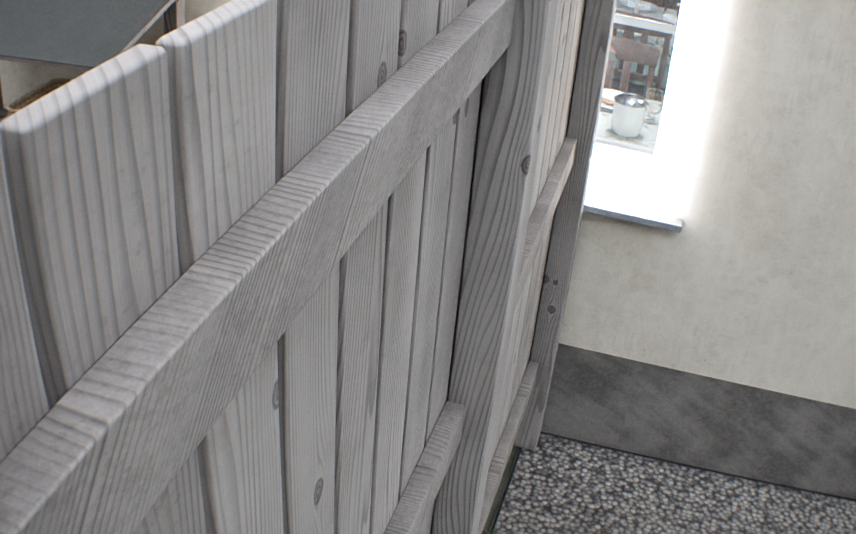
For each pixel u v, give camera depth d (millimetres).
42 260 341
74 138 341
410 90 704
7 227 312
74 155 344
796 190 2219
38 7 2233
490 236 1192
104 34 2112
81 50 2069
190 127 433
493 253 1203
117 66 370
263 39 489
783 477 2659
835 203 2199
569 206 2338
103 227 377
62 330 361
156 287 435
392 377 975
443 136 960
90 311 380
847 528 2513
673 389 2628
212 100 449
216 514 572
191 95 426
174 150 438
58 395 378
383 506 1079
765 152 2200
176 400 415
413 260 951
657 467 2742
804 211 2239
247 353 489
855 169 2138
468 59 857
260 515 653
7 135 315
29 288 351
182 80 418
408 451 1155
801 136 2147
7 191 307
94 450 348
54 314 355
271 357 611
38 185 325
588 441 2817
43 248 339
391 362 955
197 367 430
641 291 2505
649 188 2425
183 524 520
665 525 2526
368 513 1007
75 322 370
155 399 393
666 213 2385
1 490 317
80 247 363
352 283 757
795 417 2543
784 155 2186
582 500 2605
